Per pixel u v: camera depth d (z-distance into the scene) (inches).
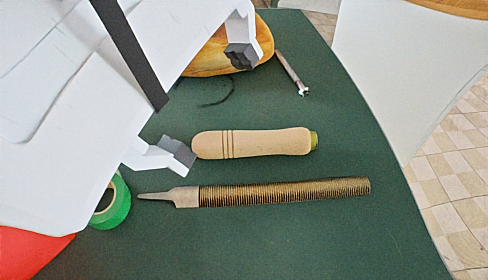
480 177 45.46
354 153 11.03
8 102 2.38
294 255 8.45
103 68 3.13
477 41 26.24
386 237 8.63
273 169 10.57
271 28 17.86
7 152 2.42
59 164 2.96
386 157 10.89
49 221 2.98
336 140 11.47
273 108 12.65
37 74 2.51
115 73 3.31
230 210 9.50
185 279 7.92
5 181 2.47
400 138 44.30
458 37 27.21
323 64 15.07
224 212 9.45
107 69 3.19
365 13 35.25
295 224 9.15
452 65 29.36
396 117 42.60
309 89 13.56
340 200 9.68
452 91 31.18
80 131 3.12
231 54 6.16
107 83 3.26
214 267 8.21
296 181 10.05
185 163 5.44
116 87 3.40
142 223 9.10
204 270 8.14
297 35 17.28
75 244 8.37
